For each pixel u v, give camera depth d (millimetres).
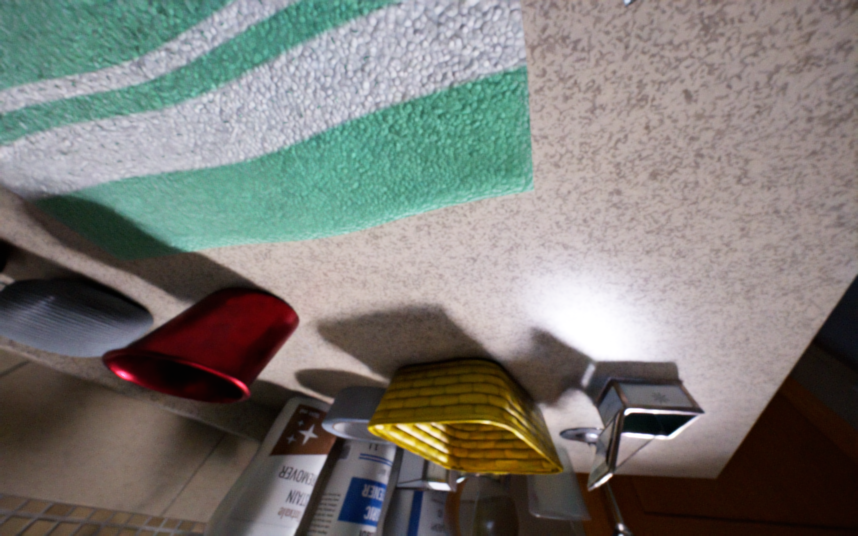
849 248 142
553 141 121
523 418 234
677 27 93
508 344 237
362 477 381
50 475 252
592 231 151
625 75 103
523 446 310
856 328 741
